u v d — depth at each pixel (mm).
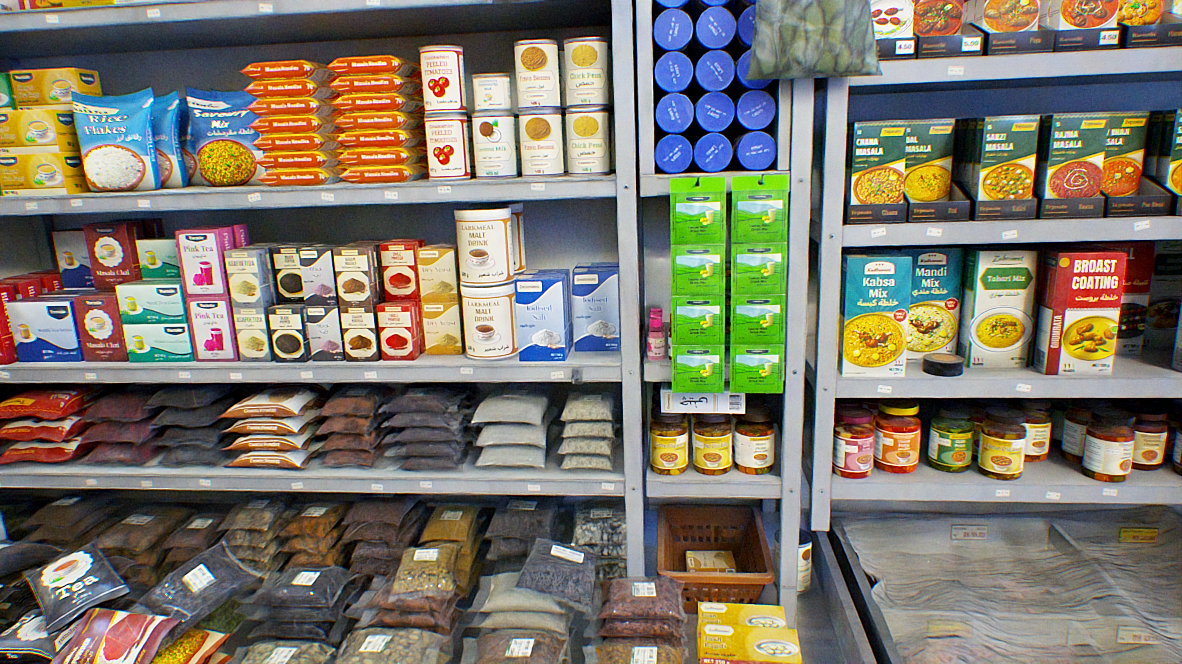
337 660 1249
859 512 1662
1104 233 1192
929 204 1215
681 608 1471
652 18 1226
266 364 1407
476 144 1292
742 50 1271
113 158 1364
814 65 1107
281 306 1400
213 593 1364
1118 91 1425
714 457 1370
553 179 1263
